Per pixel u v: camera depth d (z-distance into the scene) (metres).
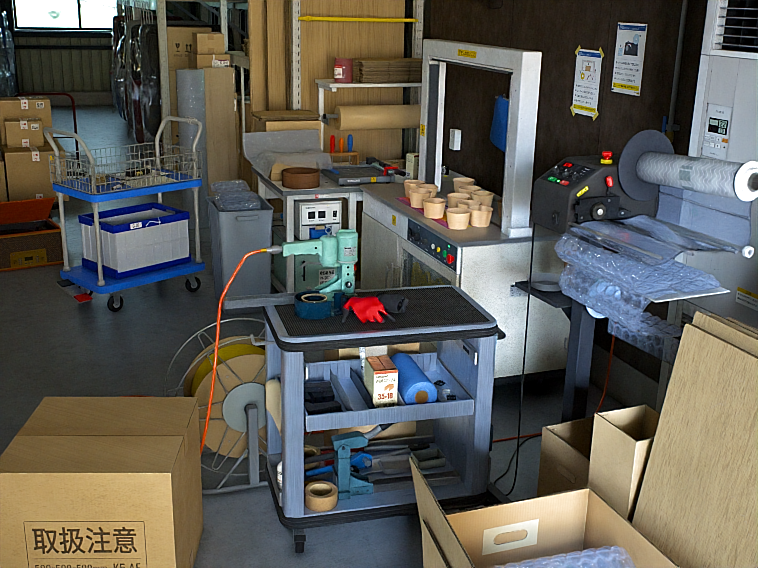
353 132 6.159
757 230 2.782
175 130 9.145
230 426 3.351
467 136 5.462
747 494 2.096
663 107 3.725
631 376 4.095
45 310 5.224
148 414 2.860
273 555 2.999
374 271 4.848
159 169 5.644
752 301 2.828
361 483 3.068
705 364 2.248
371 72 5.434
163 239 5.376
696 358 2.278
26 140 6.992
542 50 4.573
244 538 3.088
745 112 2.787
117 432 2.734
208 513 3.231
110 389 4.213
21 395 4.127
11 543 2.559
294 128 5.395
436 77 4.599
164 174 5.191
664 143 2.837
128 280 5.186
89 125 12.375
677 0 3.588
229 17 12.453
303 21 5.834
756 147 2.757
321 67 5.958
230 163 7.310
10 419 3.895
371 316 2.872
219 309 3.007
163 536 2.574
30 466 2.530
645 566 2.181
